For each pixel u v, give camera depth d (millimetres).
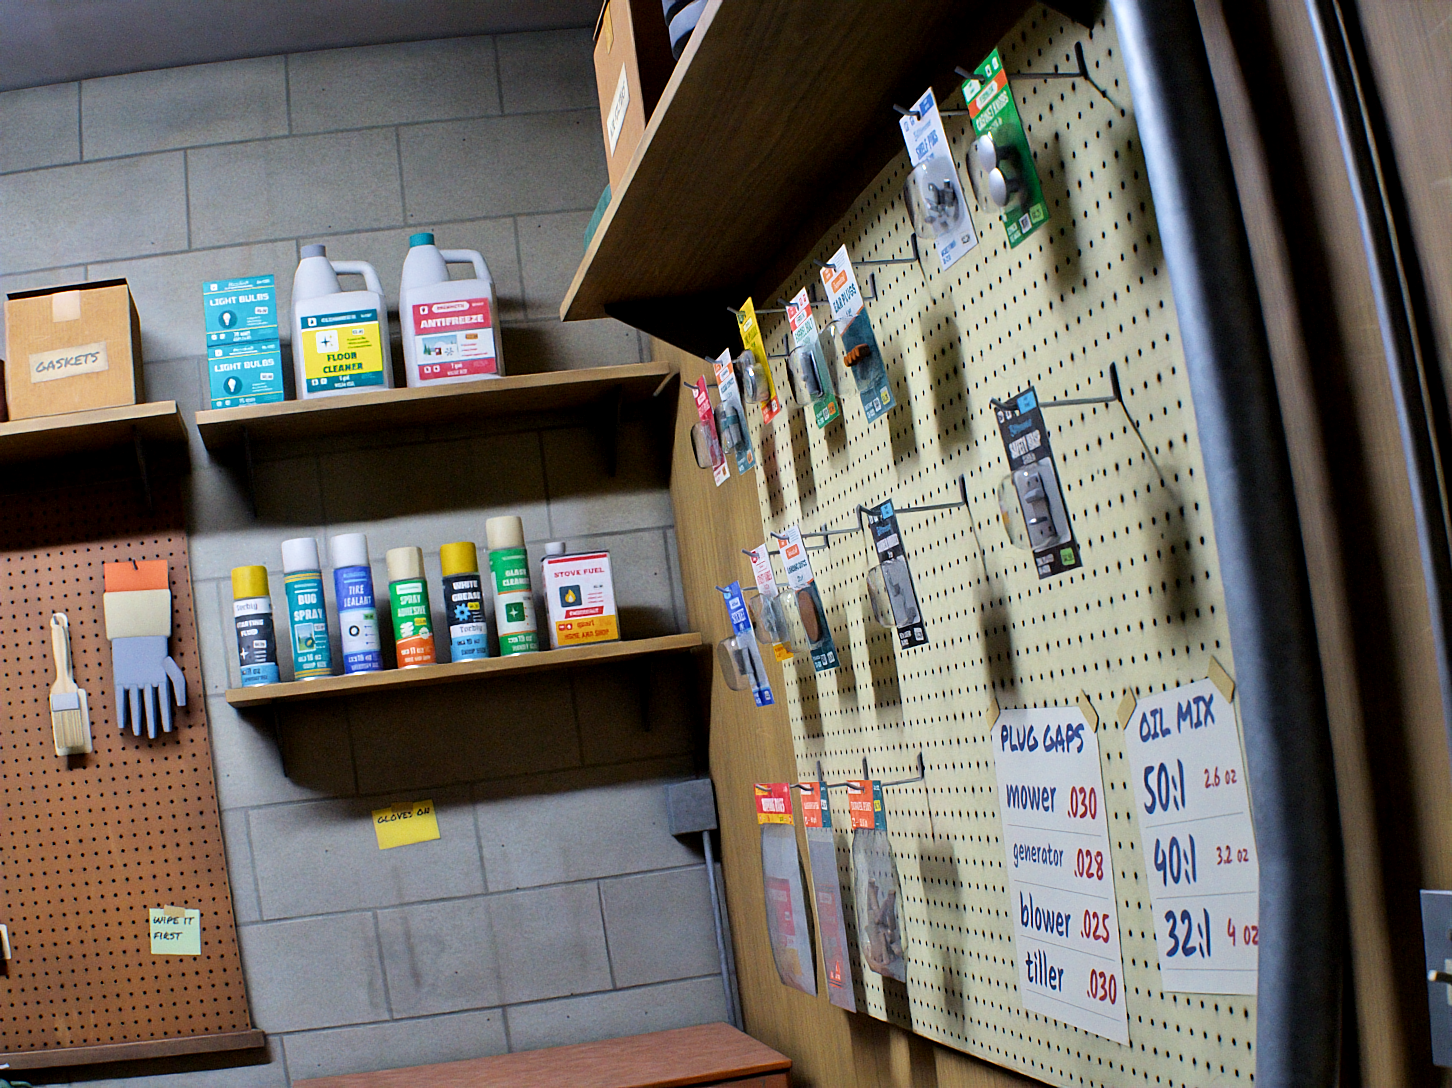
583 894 3237
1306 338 1174
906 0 1589
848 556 2210
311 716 3176
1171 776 1403
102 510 3123
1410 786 1104
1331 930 1119
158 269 3207
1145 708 1439
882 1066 2393
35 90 3192
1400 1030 1130
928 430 1876
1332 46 1050
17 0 2803
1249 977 1296
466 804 3214
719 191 2116
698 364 2999
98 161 3204
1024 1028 1781
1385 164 1046
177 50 3176
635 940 3246
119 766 3078
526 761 3245
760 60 1701
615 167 2191
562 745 3261
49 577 3089
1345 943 1199
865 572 2149
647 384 3197
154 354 3189
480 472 3288
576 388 3143
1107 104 1367
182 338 3203
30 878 3020
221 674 3151
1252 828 1276
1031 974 1747
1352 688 1167
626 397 3287
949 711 1912
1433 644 1065
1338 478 1157
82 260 3179
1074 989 1641
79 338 2913
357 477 3241
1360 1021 1183
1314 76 1109
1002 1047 1850
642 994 3237
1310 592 1152
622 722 3288
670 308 2601
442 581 3117
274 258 3254
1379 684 1132
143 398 3092
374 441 3255
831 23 1626
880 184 1925
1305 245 1157
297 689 2978
